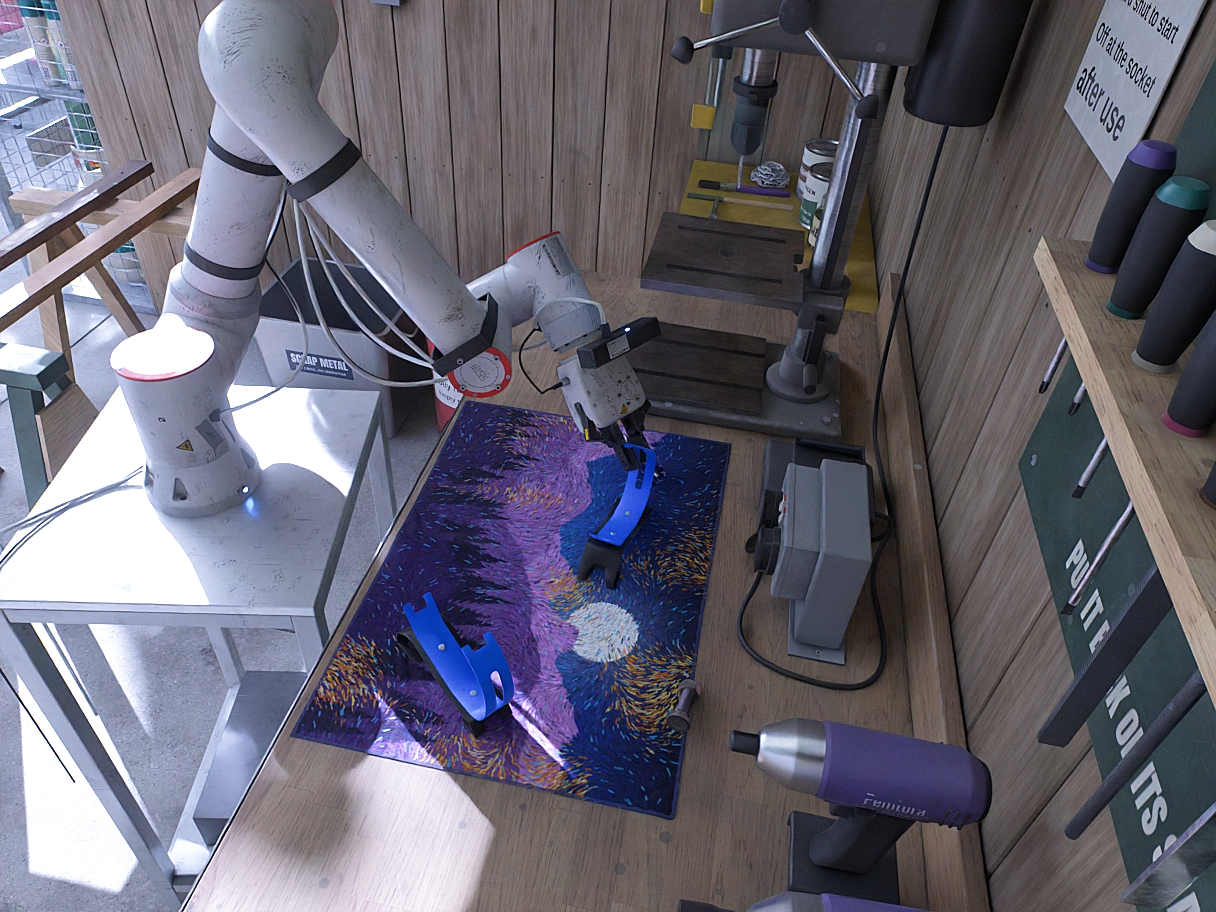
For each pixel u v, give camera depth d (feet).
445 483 4.035
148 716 6.276
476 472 4.102
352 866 2.685
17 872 5.404
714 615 3.529
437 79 7.671
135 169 8.382
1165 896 1.388
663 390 4.505
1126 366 1.675
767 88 3.686
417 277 3.205
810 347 4.147
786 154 7.493
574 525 3.870
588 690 3.215
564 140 7.799
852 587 3.173
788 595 3.313
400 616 3.429
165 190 8.068
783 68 7.061
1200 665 1.195
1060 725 1.794
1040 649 2.401
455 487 4.017
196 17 7.744
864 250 6.432
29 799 5.761
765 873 2.741
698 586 3.624
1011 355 3.054
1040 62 3.290
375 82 7.800
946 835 2.650
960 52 3.366
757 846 2.806
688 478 4.155
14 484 8.005
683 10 6.934
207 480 3.670
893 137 6.486
